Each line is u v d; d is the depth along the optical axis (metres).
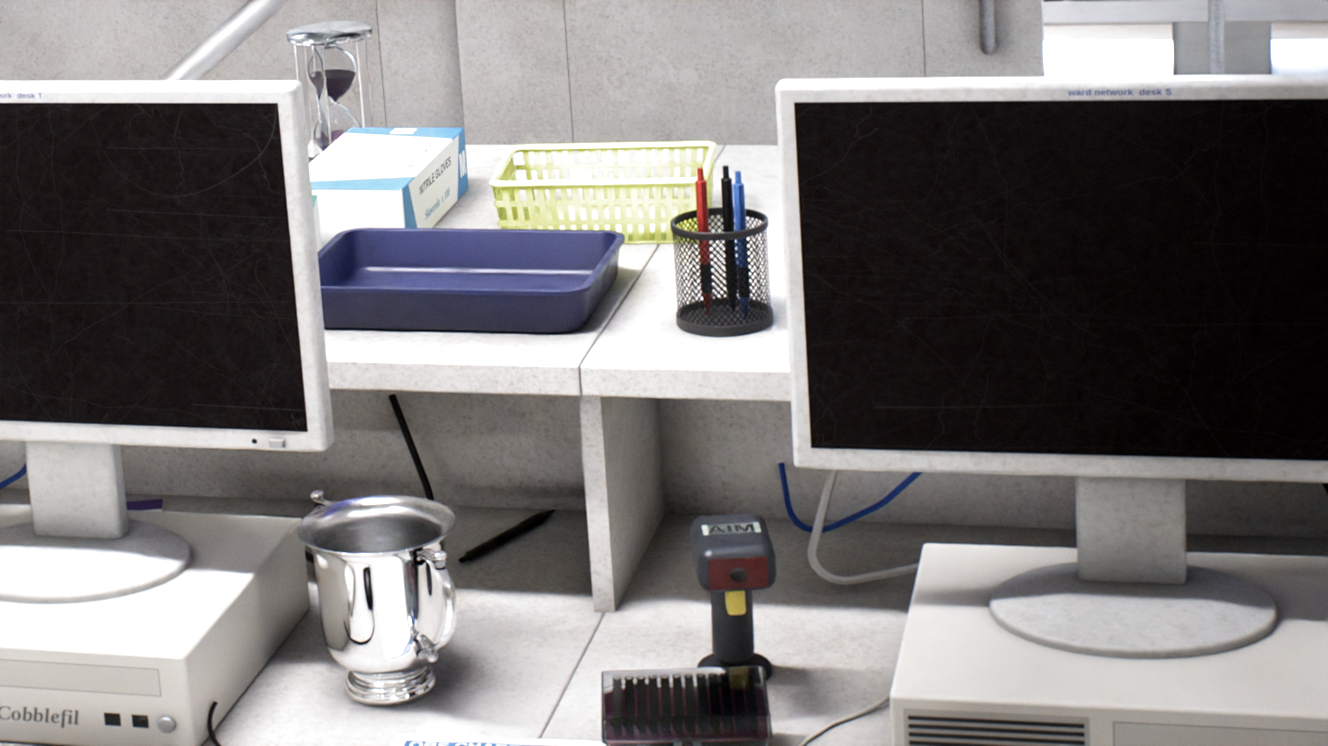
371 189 2.760
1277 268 2.101
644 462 2.626
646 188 2.729
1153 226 2.116
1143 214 2.116
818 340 2.203
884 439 2.209
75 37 4.758
